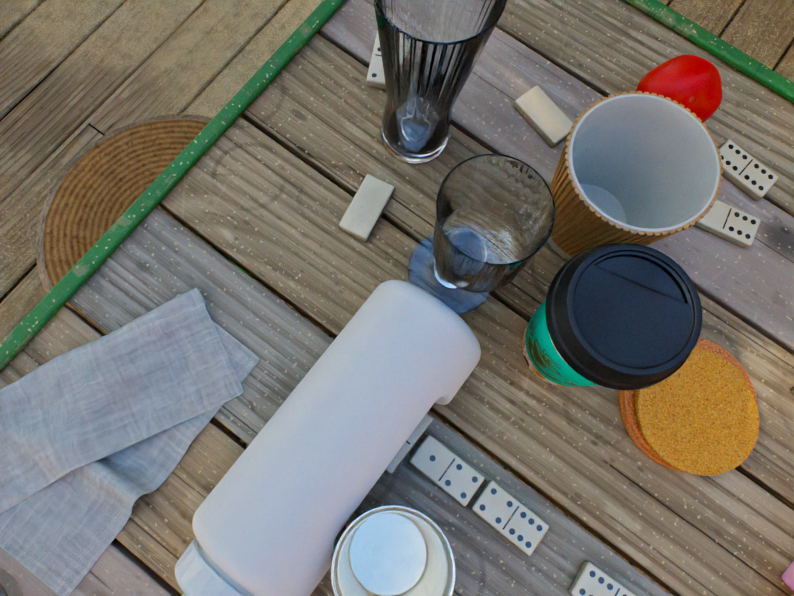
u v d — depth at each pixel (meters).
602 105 0.414
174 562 0.435
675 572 0.445
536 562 0.443
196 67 1.373
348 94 0.534
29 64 1.360
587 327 0.352
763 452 0.469
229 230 0.499
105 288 0.483
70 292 0.474
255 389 0.467
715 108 0.497
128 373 0.455
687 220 0.394
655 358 0.349
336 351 0.401
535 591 0.438
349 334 0.405
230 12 1.412
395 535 0.430
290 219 0.503
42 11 1.395
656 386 0.458
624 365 0.347
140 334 0.460
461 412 0.468
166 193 0.500
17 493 0.441
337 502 0.366
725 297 0.499
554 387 0.476
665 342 0.352
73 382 0.453
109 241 0.484
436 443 0.452
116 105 1.343
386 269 0.495
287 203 0.507
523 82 0.543
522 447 0.463
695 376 0.461
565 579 0.441
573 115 0.536
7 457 0.445
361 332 0.399
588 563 0.436
